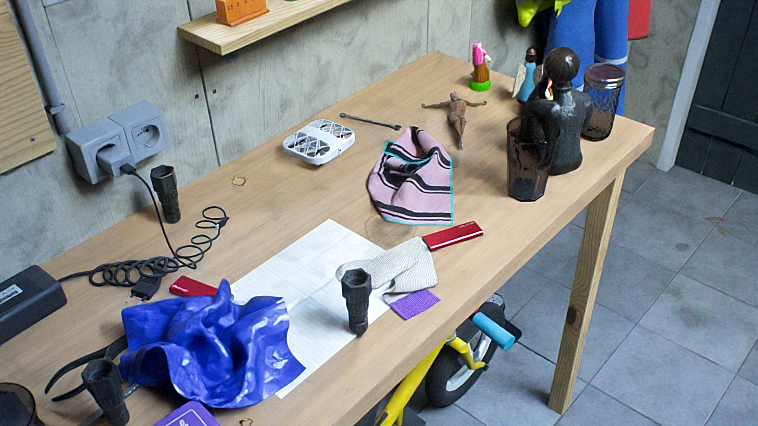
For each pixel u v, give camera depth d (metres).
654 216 2.569
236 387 0.873
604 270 2.350
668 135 2.700
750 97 2.480
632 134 1.364
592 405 1.932
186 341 0.897
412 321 0.992
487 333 1.457
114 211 1.167
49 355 0.954
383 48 1.529
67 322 1.001
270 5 1.170
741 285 2.286
